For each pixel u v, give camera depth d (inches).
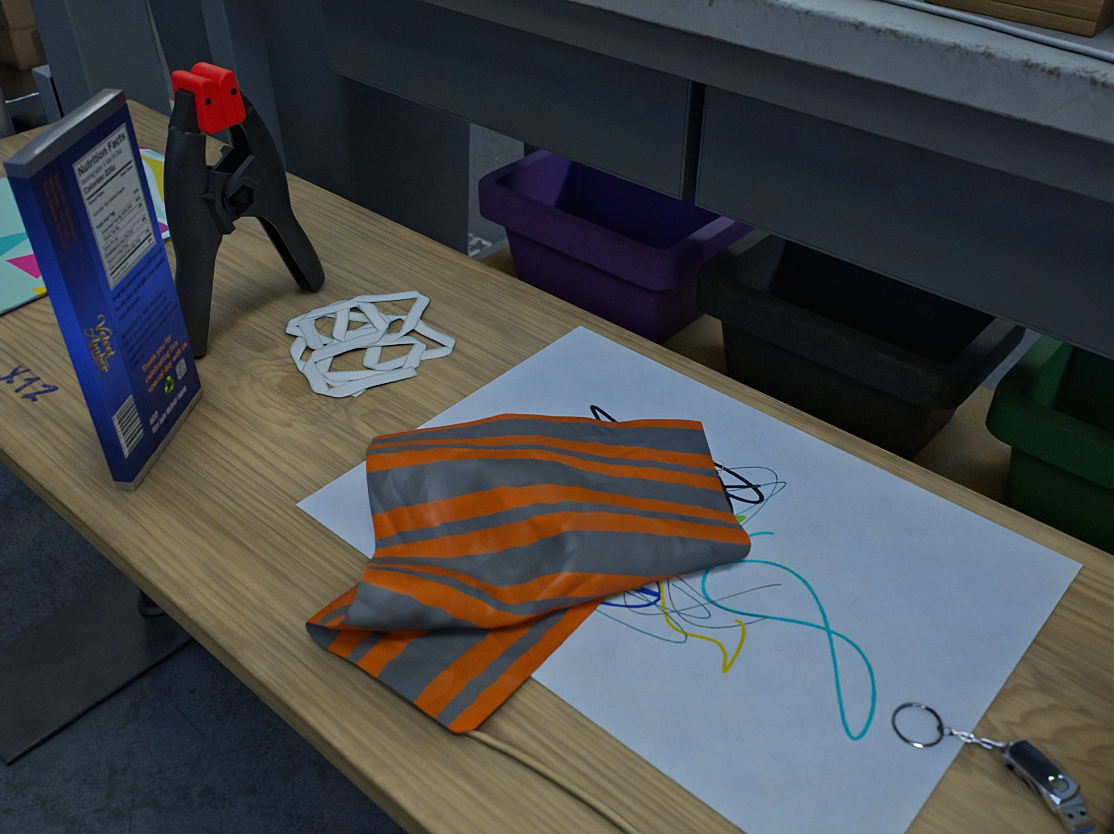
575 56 33.08
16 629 46.56
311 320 24.55
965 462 42.44
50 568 49.51
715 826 14.43
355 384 22.41
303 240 24.49
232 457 20.63
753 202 31.12
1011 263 26.63
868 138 27.65
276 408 21.89
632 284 46.68
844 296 46.17
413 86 39.03
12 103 75.29
